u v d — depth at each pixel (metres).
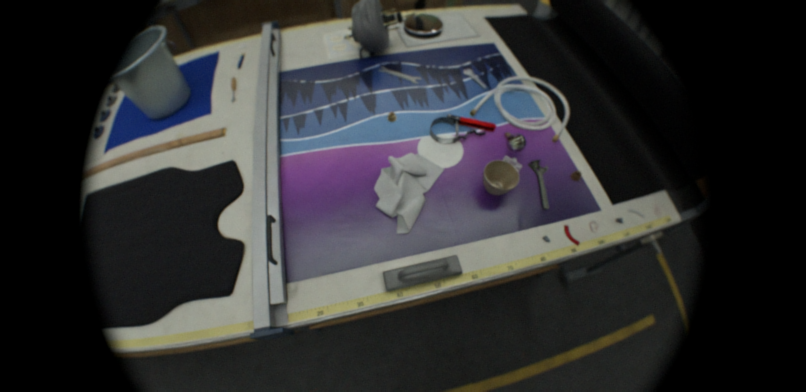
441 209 0.787
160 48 0.796
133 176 0.846
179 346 0.619
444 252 0.731
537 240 0.746
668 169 0.900
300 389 1.320
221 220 0.772
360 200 0.800
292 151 0.881
